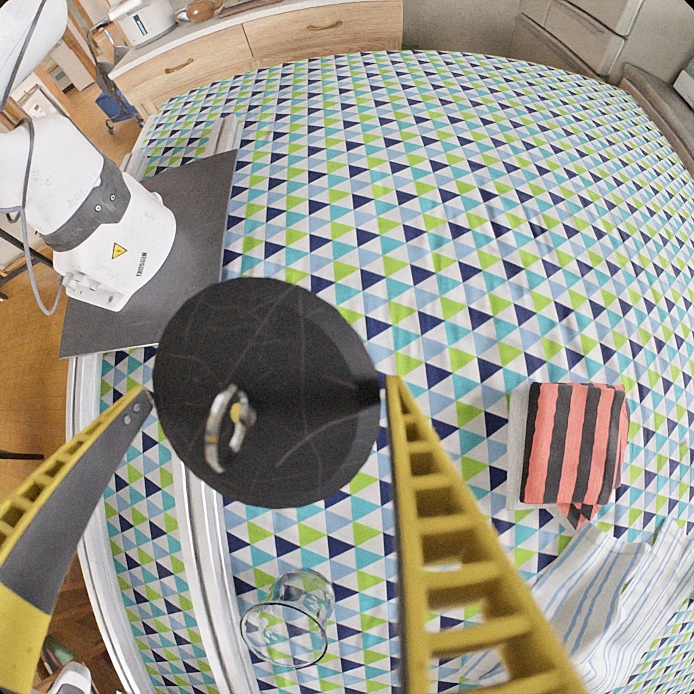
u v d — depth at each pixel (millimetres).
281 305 90
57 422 1240
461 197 386
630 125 413
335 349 91
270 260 388
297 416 94
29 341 1403
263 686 252
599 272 342
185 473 298
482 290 352
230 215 414
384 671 251
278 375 93
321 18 658
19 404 1305
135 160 436
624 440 279
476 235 370
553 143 403
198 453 100
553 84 452
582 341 324
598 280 340
